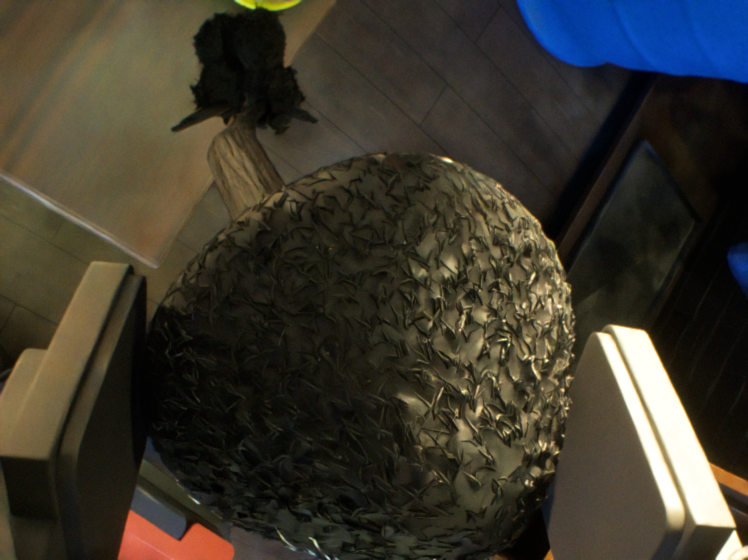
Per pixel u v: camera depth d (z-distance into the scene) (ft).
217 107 0.585
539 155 5.940
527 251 0.322
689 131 6.215
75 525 0.263
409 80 5.069
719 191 6.741
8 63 1.274
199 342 0.305
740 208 6.634
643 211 6.241
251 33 0.545
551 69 5.670
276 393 0.297
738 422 6.034
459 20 5.072
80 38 1.328
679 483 0.281
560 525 0.380
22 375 0.304
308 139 4.859
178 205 1.584
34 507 0.251
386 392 0.290
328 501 0.310
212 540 3.627
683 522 0.276
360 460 0.296
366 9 4.679
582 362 0.370
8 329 4.283
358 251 0.288
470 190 0.313
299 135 4.814
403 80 5.045
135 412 0.352
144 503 3.343
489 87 5.437
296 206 0.290
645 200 6.206
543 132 5.872
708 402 6.276
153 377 0.323
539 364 0.314
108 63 1.379
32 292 4.282
